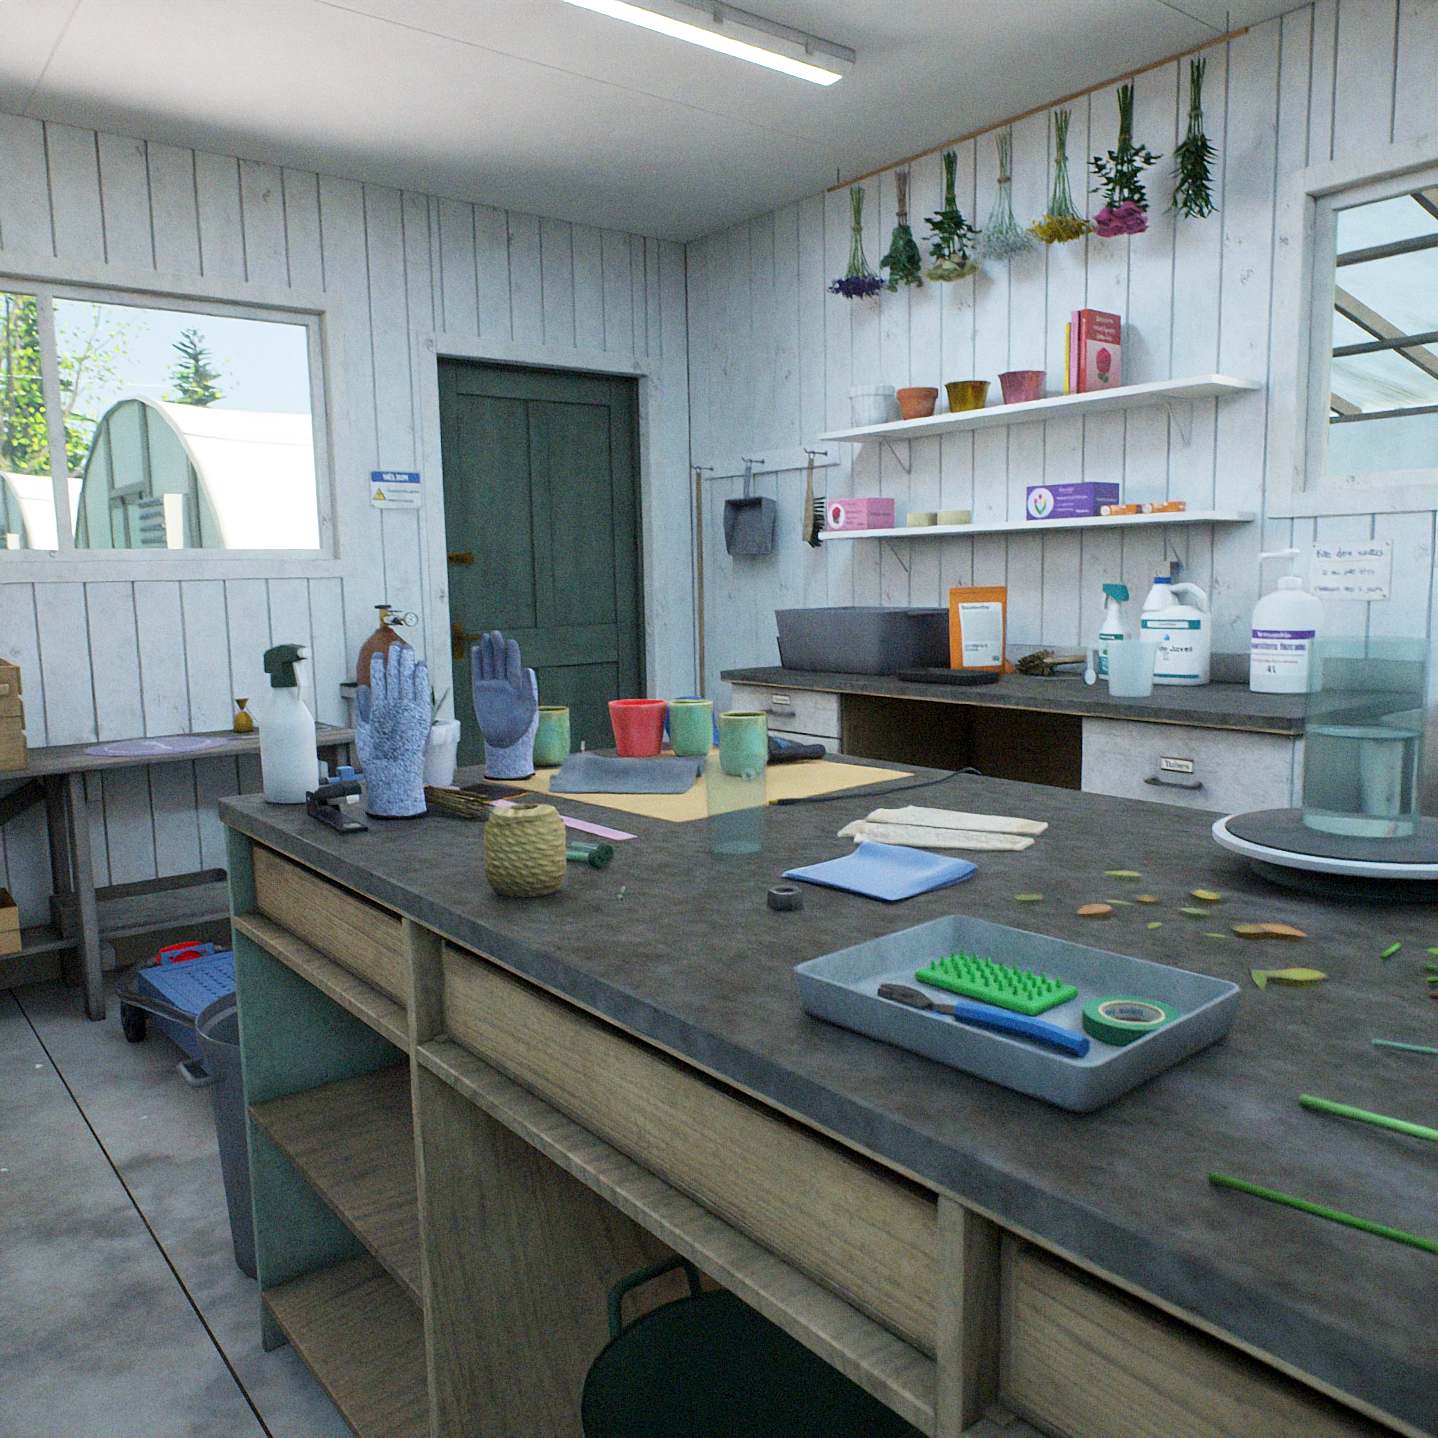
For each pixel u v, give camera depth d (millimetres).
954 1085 751
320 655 4157
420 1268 1395
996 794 1711
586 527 4910
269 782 1752
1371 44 2837
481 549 4624
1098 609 3570
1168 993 859
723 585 4977
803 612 3862
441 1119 1314
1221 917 1095
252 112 3477
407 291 4240
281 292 3962
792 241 4457
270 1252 1884
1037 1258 680
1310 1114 702
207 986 3098
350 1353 1722
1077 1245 612
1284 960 974
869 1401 1390
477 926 1135
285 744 1733
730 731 1887
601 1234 1465
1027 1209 636
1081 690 3114
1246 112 3084
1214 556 3267
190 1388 1814
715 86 3360
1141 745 2801
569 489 4844
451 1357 1348
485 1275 1367
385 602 4300
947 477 3979
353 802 1538
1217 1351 597
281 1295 1865
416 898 1244
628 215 4548
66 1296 2056
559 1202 1422
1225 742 2636
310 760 1751
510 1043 1176
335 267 4073
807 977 861
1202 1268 556
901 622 3649
